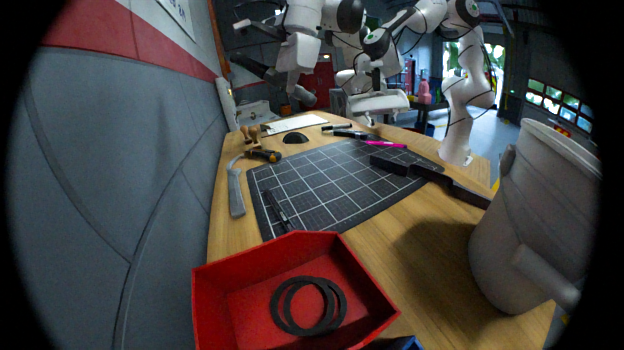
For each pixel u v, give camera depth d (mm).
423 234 203
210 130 559
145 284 94
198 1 555
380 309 137
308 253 191
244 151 571
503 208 96
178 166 248
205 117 521
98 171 75
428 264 165
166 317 96
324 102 5292
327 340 121
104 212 75
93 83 60
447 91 472
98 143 76
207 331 94
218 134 699
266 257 162
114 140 99
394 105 437
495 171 1454
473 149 2029
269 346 120
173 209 196
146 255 112
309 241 178
